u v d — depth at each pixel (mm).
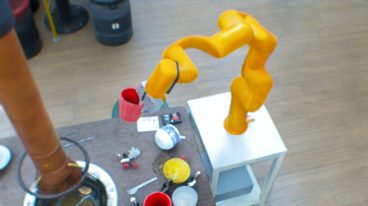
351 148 2815
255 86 1638
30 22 2915
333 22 3540
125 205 1711
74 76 3031
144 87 1412
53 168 1375
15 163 1788
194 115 2030
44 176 1408
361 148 2820
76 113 2847
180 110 1998
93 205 1823
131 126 1931
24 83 1042
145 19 3418
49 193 1464
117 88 2990
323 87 3110
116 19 3013
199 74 3109
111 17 2983
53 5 3462
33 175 1761
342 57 3304
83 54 3159
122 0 2897
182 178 1730
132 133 1909
